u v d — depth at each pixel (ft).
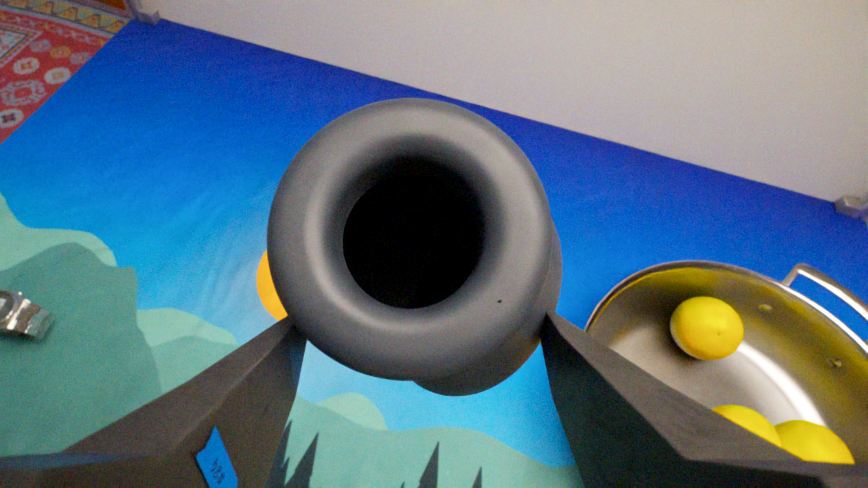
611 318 1.631
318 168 0.313
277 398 0.348
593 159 2.136
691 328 1.553
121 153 1.922
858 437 1.491
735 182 2.140
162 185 1.860
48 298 1.586
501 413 1.522
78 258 1.670
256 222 1.810
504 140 0.312
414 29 2.024
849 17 1.540
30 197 1.780
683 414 0.256
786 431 1.416
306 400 1.490
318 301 0.298
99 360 1.497
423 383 0.425
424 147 0.315
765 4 1.578
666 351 1.673
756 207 2.073
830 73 1.695
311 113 2.130
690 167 2.164
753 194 2.111
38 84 5.632
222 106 2.104
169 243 1.732
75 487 0.177
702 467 0.212
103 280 1.636
